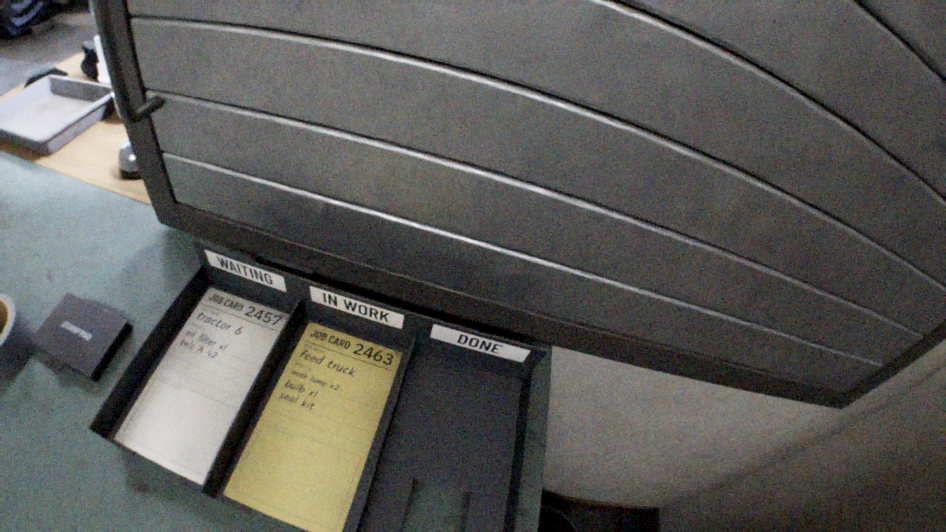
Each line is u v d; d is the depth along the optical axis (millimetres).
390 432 336
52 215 424
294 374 351
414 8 235
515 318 438
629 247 341
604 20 218
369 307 360
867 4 154
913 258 263
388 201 358
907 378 439
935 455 362
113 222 448
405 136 307
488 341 361
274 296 385
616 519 1152
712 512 873
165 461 260
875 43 167
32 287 344
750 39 199
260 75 287
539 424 401
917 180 216
